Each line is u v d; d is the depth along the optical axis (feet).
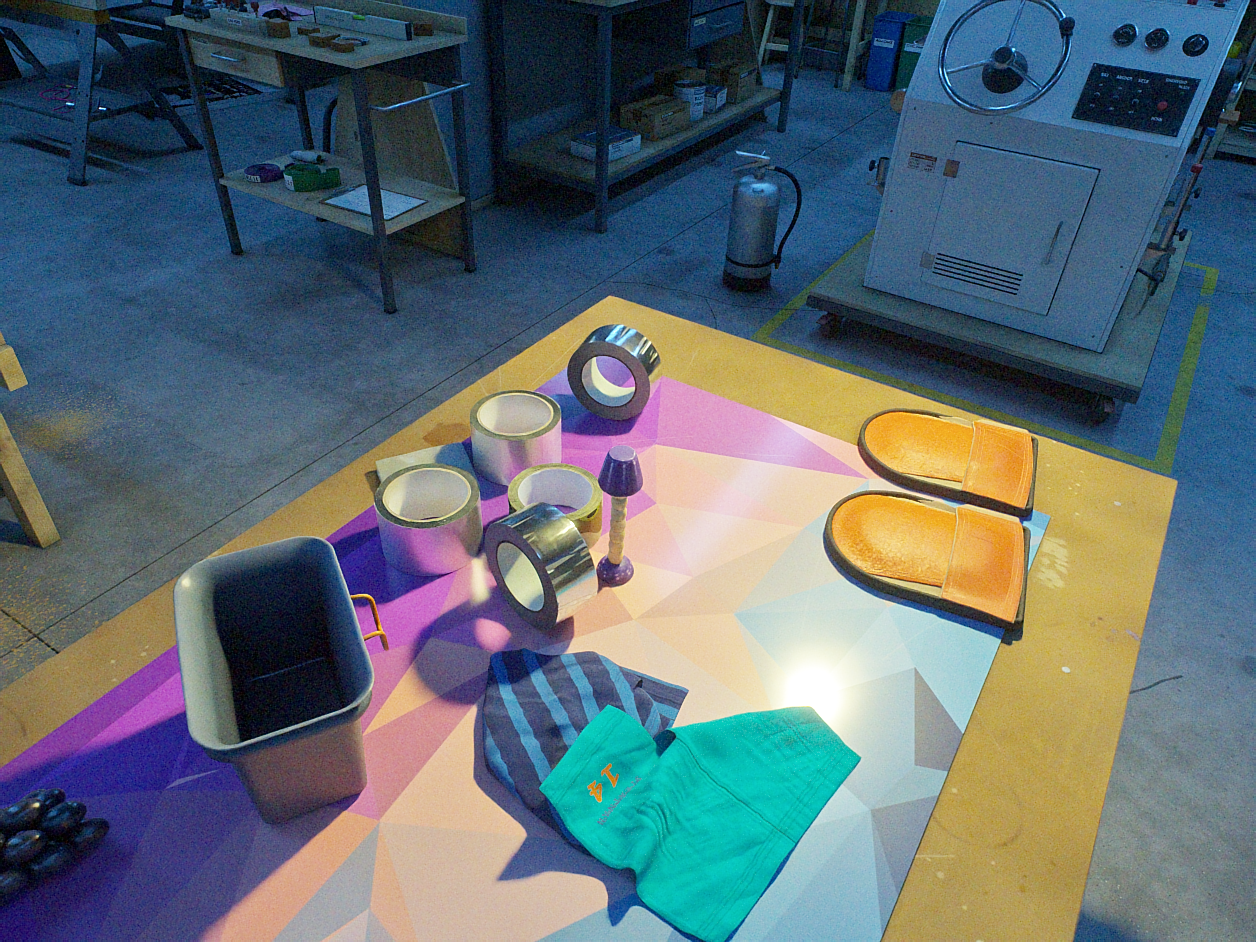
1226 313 11.081
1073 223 8.440
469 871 2.295
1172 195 14.515
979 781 2.577
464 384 9.078
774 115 17.353
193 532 7.145
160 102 13.806
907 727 2.708
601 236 12.262
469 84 9.639
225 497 7.508
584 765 2.434
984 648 2.977
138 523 7.206
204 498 7.487
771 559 3.287
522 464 3.510
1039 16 8.225
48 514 6.860
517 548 3.007
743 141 15.945
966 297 9.408
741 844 2.370
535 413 3.730
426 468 3.268
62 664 2.787
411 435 3.842
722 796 2.480
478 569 3.186
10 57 16.132
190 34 9.748
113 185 13.079
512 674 2.780
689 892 2.264
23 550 6.906
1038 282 8.887
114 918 2.167
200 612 2.437
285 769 2.232
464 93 11.778
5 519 7.183
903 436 3.816
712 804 2.459
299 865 2.291
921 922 2.243
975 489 3.574
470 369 9.317
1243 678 6.344
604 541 3.331
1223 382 9.705
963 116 8.538
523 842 2.364
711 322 10.364
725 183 14.155
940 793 2.540
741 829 2.401
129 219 12.106
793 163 15.074
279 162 11.283
